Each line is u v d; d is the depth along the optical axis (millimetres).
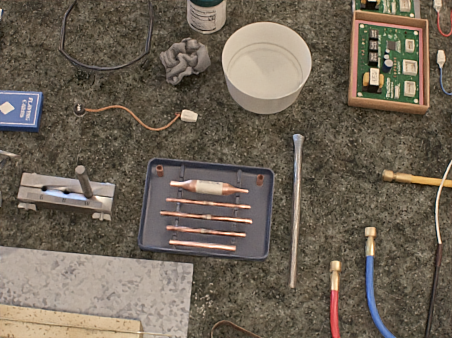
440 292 1252
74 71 1395
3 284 1239
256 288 1250
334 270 1251
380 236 1288
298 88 1305
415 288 1254
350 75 1382
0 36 1421
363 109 1378
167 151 1339
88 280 1246
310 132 1358
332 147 1348
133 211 1296
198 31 1430
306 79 1313
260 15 1449
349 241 1284
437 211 1300
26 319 1154
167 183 1313
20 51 1409
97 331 1150
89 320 1156
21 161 1326
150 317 1225
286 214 1300
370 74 1362
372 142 1354
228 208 1298
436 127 1368
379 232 1291
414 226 1296
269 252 1274
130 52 1412
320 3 1463
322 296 1247
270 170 1305
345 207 1306
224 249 1255
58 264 1254
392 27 1433
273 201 1308
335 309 1225
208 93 1383
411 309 1241
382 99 1374
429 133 1363
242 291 1248
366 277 1251
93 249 1269
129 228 1284
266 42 1396
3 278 1243
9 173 1317
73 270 1251
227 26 1438
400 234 1290
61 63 1401
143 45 1418
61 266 1253
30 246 1268
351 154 1344
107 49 1414
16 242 1270
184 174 1320
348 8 1460
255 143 1348
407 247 1281
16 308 1160
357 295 1248
